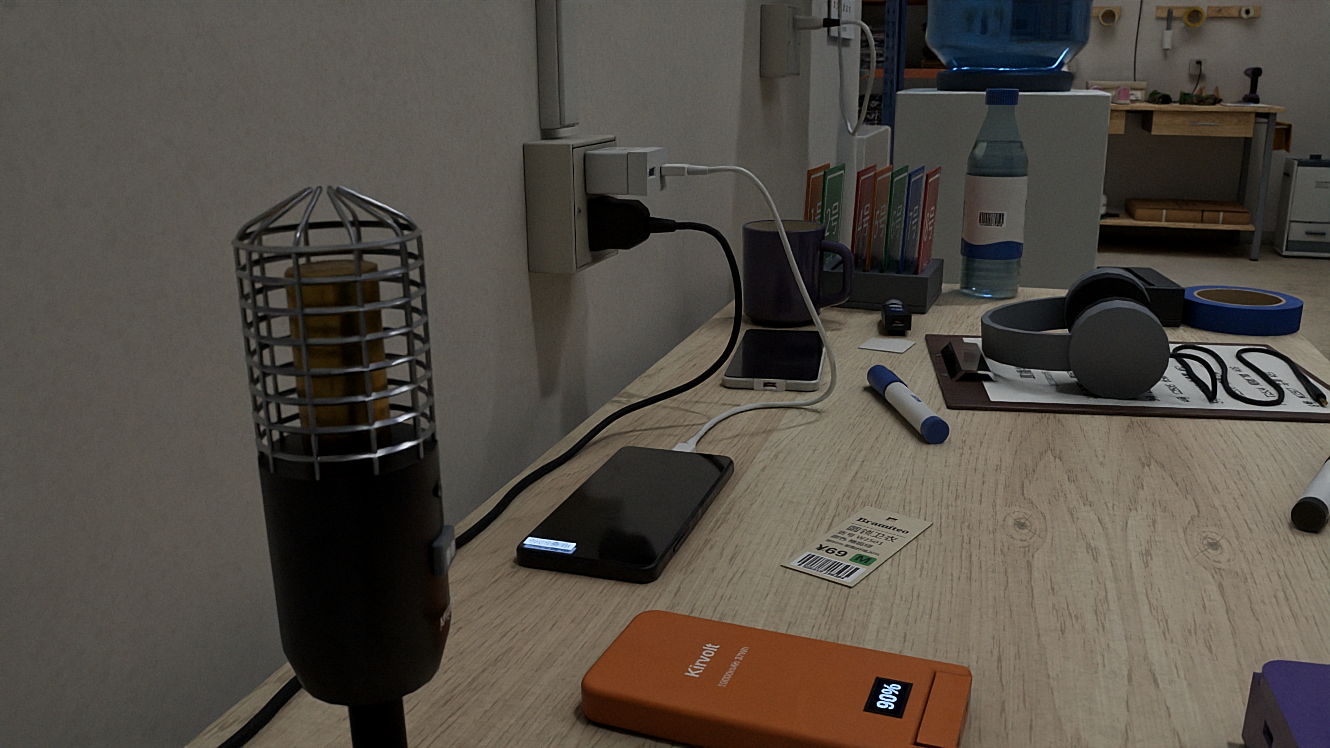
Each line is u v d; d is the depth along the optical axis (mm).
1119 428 724
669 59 967
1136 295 864
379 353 279
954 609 485
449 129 602
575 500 589
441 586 297
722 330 1005
